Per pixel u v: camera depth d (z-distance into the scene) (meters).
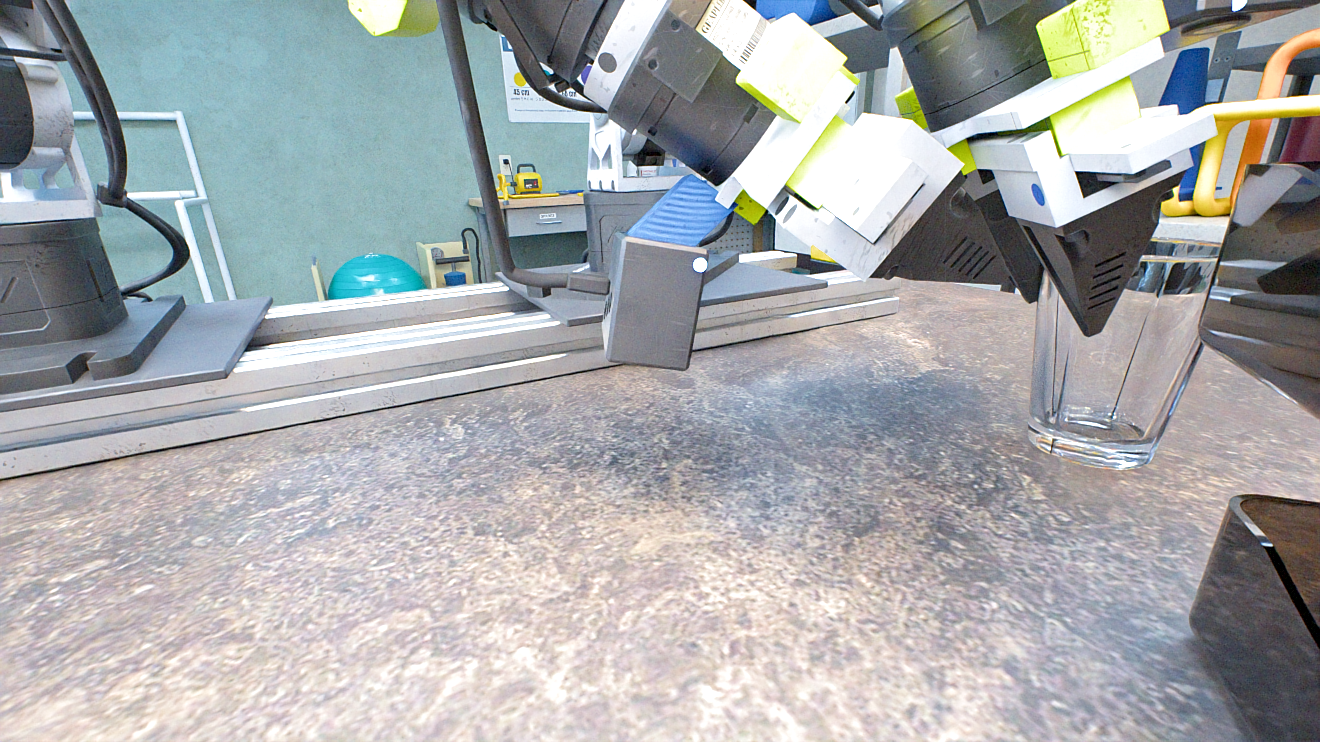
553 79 0.215
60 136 0.326
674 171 0.516
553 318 0.416
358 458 0.308
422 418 0.356
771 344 0.477
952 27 0.217
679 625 0.188
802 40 0.158
